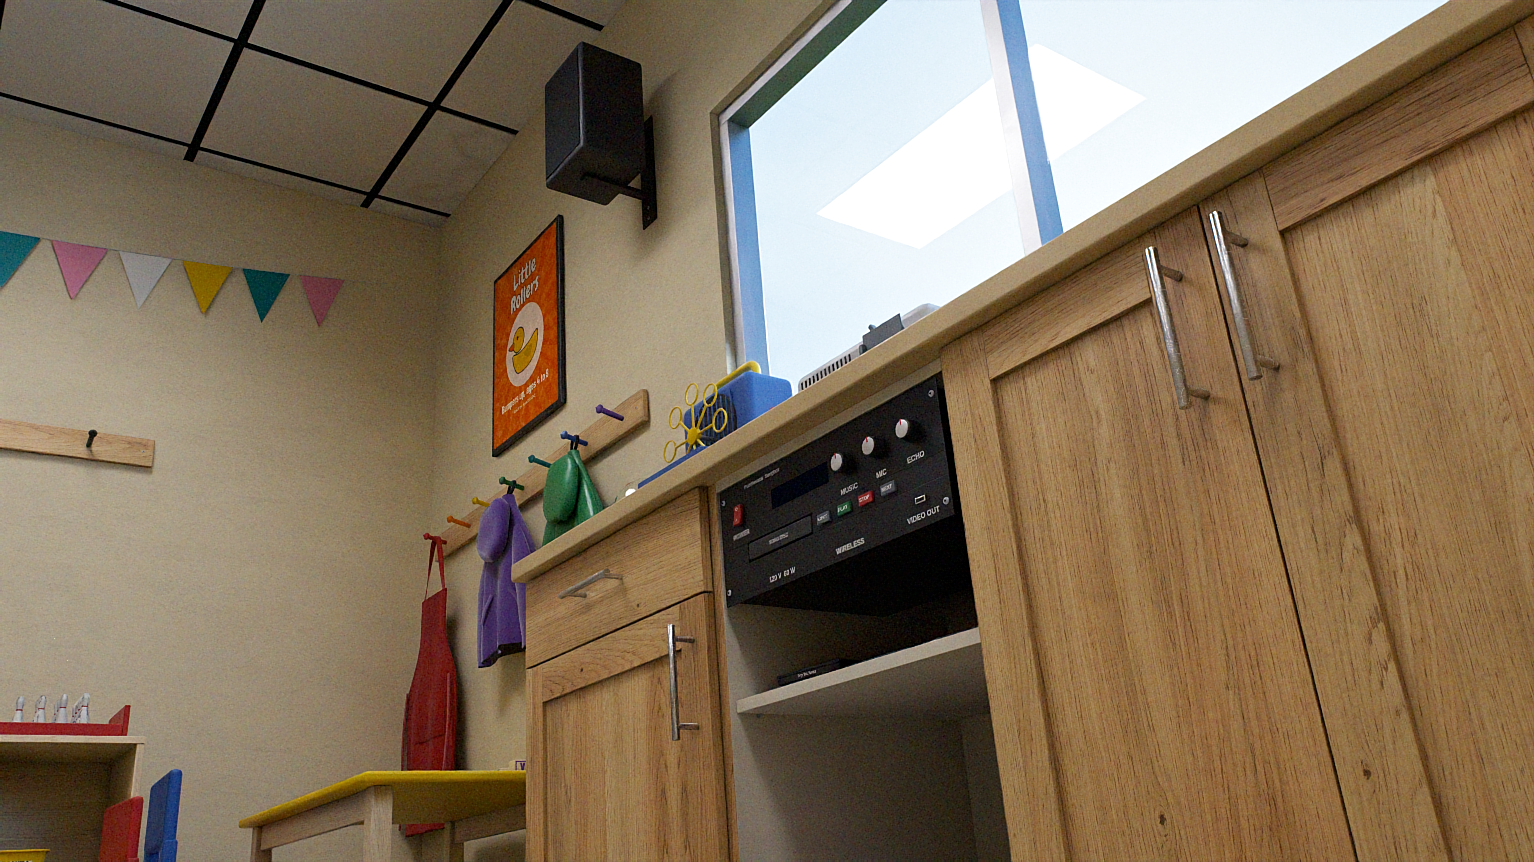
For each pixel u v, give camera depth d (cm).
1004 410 135.5
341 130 404.0
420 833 367.9
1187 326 116.2
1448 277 97.3
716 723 172.3
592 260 347.4
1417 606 95.2
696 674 176.9
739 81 294.6
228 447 388.7
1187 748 109.8
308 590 388.0
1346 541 99.9
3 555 341.0
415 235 457.8
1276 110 109.1
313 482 401.3
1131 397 121.3
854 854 176.1
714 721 172.2
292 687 374.8
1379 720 95.4
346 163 421.5
